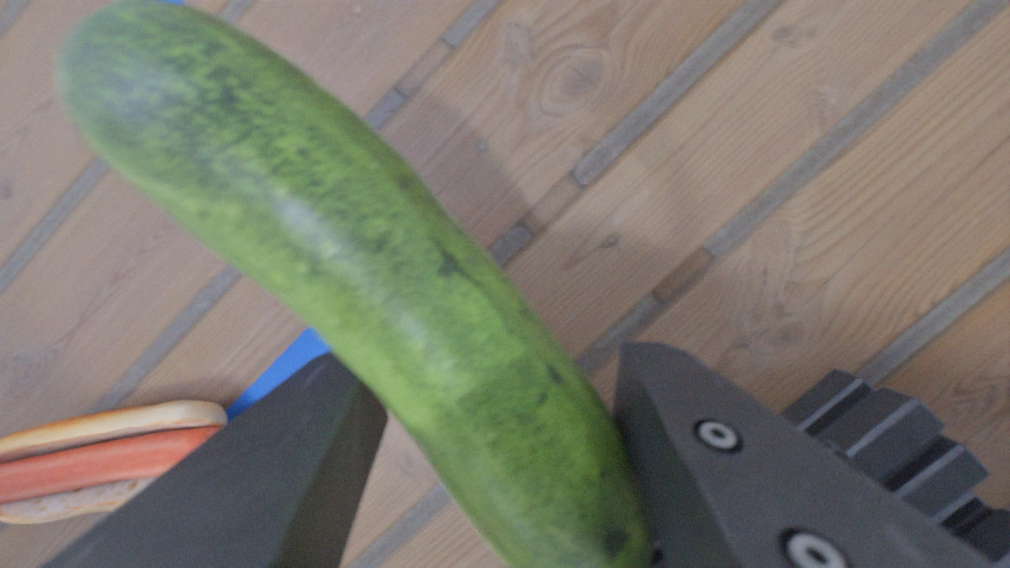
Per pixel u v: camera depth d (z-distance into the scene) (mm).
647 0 182
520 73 189
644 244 189
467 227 196
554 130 190
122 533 57
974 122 174
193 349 213
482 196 194
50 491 186
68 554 55
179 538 56
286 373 209
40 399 222
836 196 181
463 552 207
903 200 179
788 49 179
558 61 187
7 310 221
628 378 94
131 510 61
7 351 222
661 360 92
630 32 184
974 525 166
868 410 156
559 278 194
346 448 80
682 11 182
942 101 175
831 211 181
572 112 188
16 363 222
